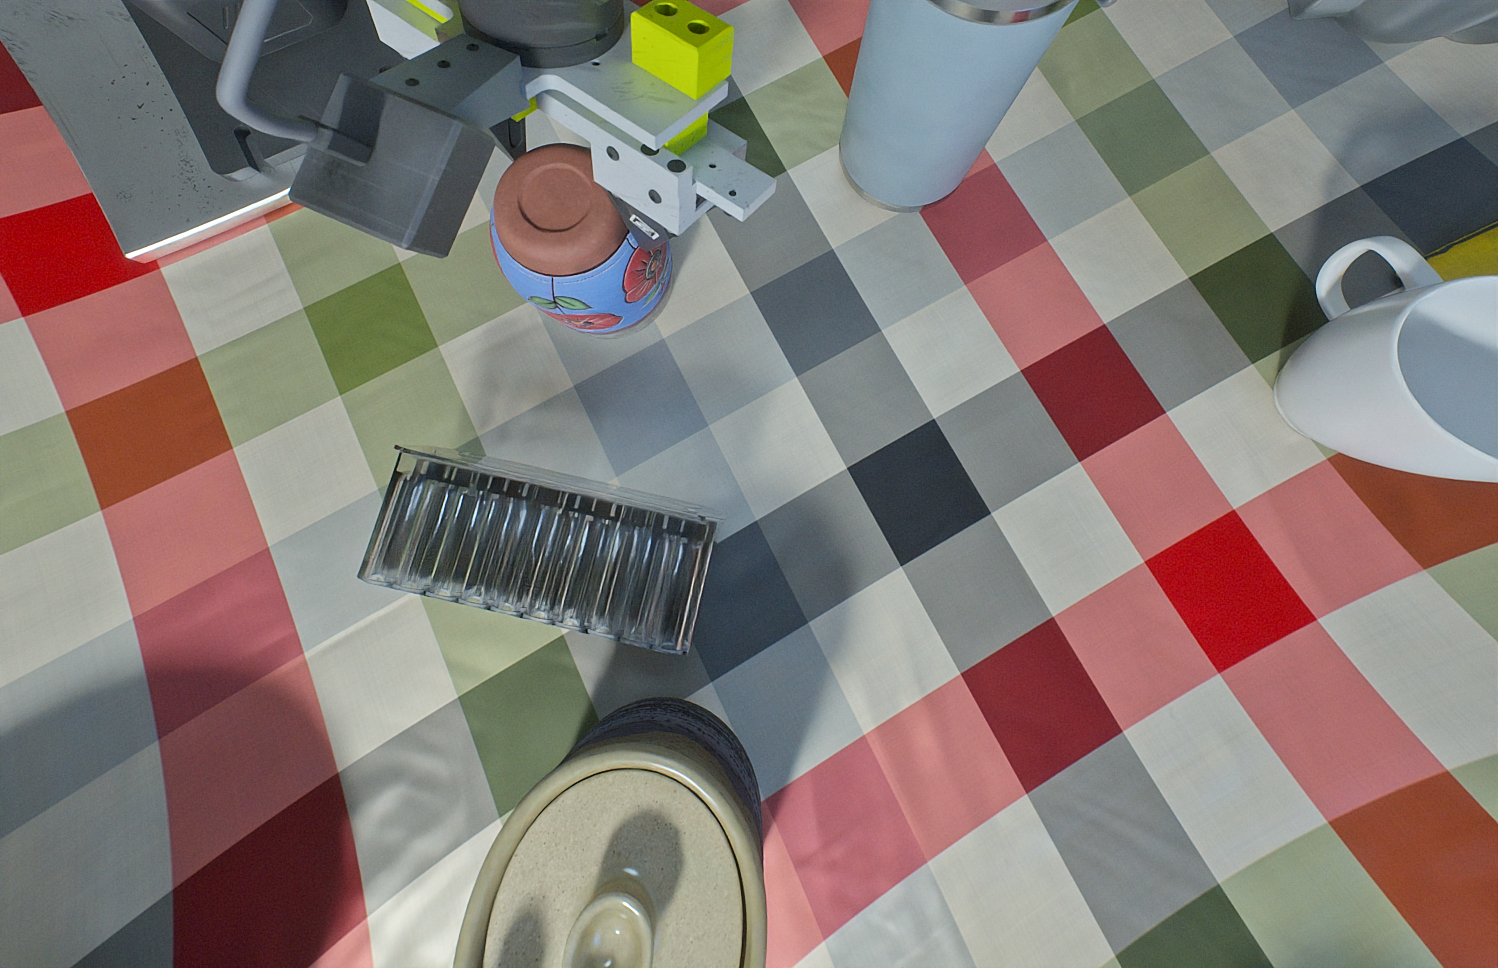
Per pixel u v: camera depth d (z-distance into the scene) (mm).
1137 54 509
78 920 398
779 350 459
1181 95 502
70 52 491
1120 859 397
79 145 476
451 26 283
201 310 465
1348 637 422
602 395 452
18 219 479
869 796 401
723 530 433
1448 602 428
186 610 425
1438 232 478
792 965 386
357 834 399
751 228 479
